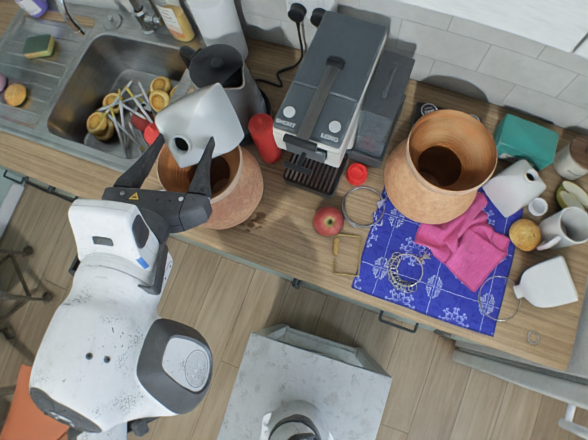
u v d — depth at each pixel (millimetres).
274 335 1225
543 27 321
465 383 1578
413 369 1615
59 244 1911
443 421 1550
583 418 1484
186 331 375
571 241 733
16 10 1174
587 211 836
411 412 1572
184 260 1827
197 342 378
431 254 844
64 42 1111
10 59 1122
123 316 324
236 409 936
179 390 344
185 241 1687
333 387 929
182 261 1827
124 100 1186
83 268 340
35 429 1259
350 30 700
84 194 968
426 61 875
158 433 1642
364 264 856
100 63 1158
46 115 1039
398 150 775
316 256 872
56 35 1123
